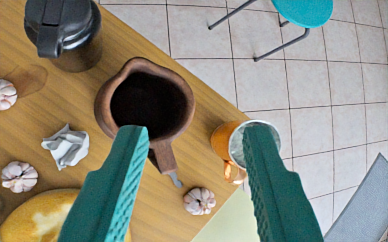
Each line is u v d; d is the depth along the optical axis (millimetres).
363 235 1697
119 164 96
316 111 1510
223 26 1316
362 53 1630
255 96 1381
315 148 1516
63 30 248
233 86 1341
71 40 282
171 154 323
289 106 1450
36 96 421
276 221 74
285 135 1446
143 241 485
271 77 1408
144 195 484
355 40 1608
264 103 1399
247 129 118
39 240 391
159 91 453
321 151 1532
